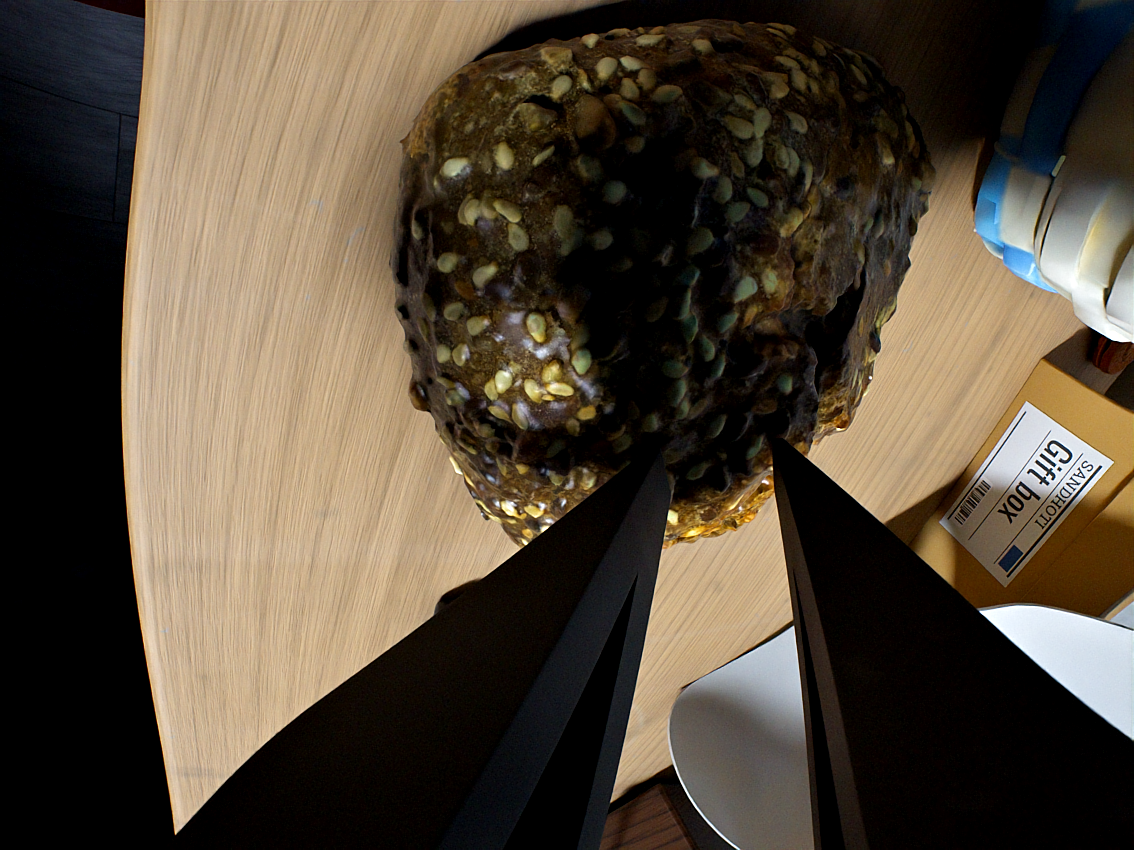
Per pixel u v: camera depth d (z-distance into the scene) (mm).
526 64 69
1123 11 94
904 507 235
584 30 86
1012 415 228
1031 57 111
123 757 1157
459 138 71
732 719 241
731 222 74
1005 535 223
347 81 77
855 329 92
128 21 605
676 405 83
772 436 91
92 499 944
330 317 98
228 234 83
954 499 247
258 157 78
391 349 106
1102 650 168
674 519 101
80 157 660
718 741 236
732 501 100
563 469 91
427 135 73
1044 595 202
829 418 101
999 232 128
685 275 75
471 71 71
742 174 74
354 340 102
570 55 70
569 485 96
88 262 737
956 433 219
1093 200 99
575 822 57
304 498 117
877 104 84
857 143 82
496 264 73
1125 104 93
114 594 1078
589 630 58
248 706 148
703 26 78
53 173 657
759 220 76
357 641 148
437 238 76
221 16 65
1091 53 97
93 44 604
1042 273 117
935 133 125
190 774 157
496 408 87
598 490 74
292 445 109
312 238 89
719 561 193
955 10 106
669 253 74
